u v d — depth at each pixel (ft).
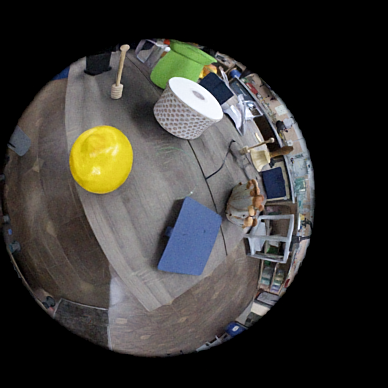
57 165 2.317
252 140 1.023
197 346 3.194
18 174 1.721
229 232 0.675
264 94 2.407
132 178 0.497
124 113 0.508
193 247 0.505
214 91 0.602
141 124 0.534
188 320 3.157
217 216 0.571
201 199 0.609
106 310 2.157
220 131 0.757
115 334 2.090
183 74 0.439
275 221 4.915
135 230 0.482
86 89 0.431
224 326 4.144
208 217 0.548
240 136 0.891
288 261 3.635
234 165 0.761
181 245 0.485
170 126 0.533
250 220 0.473
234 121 0.836
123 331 2.238
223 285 3.899
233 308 4.354
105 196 0.453
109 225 0.448
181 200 0.566
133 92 0.534
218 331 3.917
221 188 0.674
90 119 0.445
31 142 1.907
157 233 0.512
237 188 0.665
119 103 0.499
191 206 0.518
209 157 0.665
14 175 1.634
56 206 2.257
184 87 0.382
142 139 0.528
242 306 4.863
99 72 0.439
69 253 2.244
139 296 0.448
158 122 0.569
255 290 5.582
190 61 0.327
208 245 0.537
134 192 0.495
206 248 0.532
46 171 2.180
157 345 2.462
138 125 0.528
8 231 1.298
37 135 1.993
